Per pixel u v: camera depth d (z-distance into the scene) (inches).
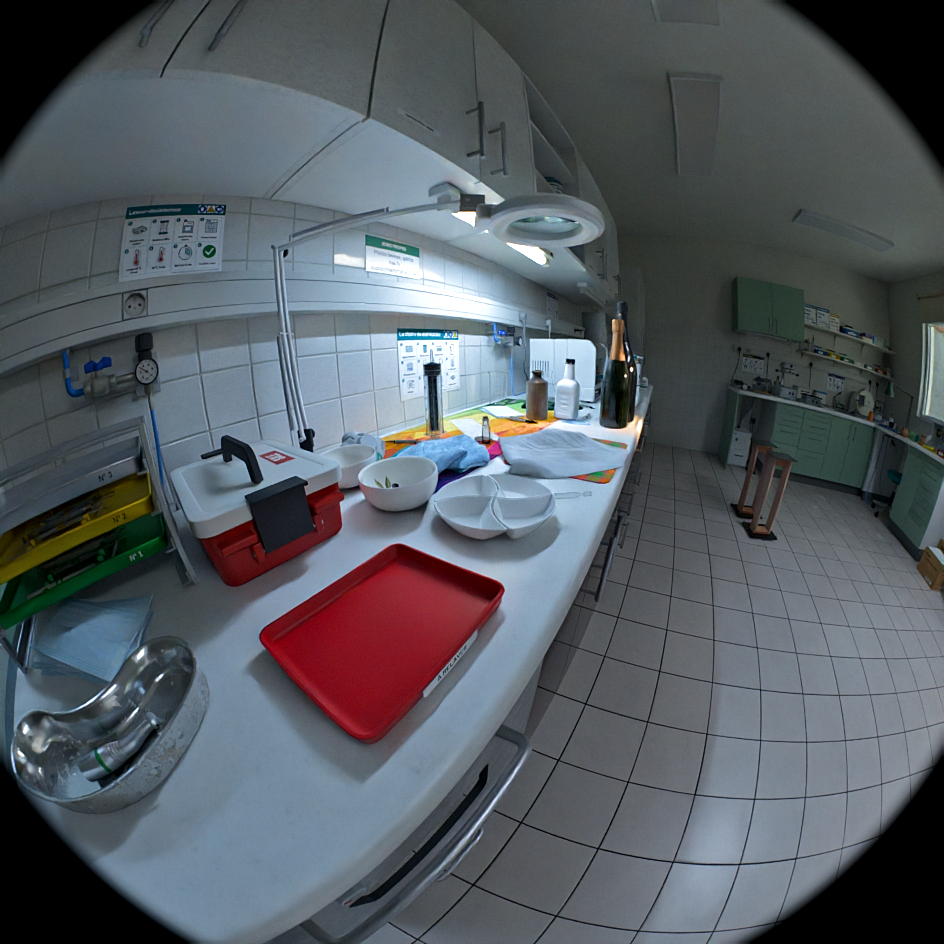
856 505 64.67
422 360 37.00
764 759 15.91
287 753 4.90
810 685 21.86
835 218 33.66
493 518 14.94
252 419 21.48
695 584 53.41
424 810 4.28
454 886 11.25
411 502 16.79
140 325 11.22
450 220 28.01
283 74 5.20
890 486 53.76
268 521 11.20
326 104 8.06
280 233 18.94
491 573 12.56
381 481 19.70
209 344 17.10
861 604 28.73
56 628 3.70
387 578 12.10
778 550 56.57
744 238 84.42
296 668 7.56
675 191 69.36
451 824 11.10
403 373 34.81
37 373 5.86
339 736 5.75
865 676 15.00
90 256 6.93
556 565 12.82
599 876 10.36
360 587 11.51
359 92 8.72
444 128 14.50
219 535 9.73
